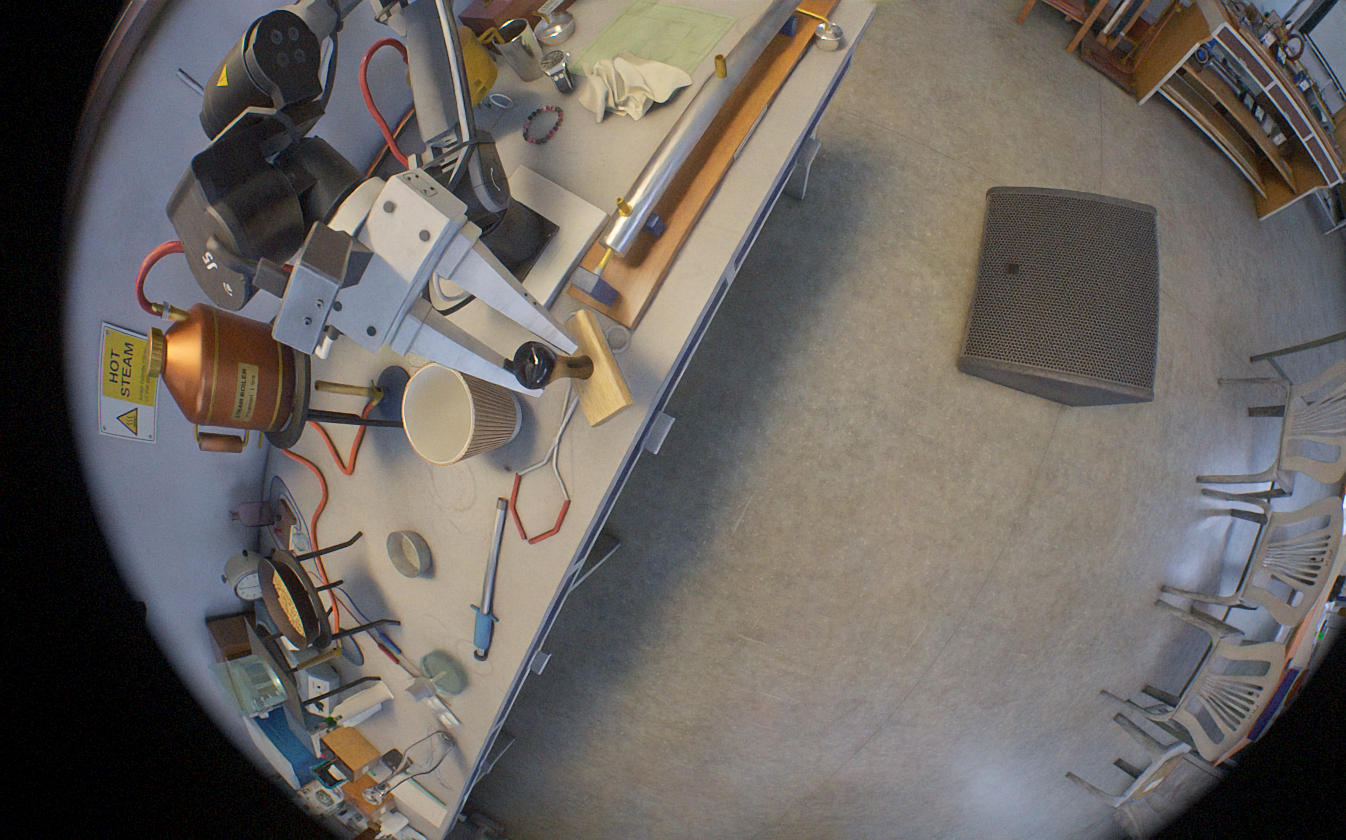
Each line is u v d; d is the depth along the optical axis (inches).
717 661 37.88
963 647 36.23
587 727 34.18
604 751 32.73
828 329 48.14
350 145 18.56
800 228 51.47
